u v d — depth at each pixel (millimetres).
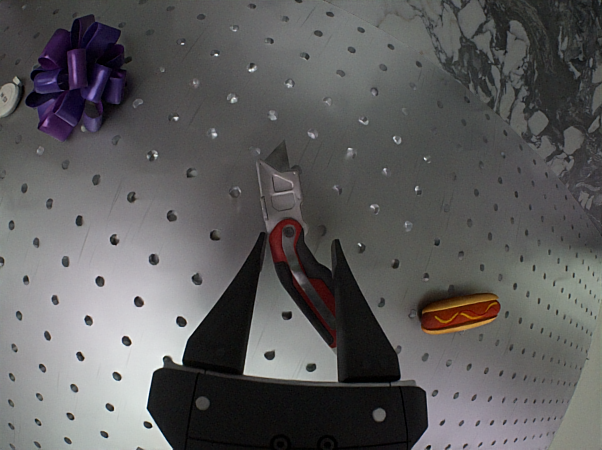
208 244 277
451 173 358
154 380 100
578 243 441
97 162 254
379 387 106
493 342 356
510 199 379
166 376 101
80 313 239
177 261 269
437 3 257
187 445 80
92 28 175
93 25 173
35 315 224
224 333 124
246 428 88
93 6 252
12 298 216
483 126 375
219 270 278
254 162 293
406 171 333
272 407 96
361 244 321
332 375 297
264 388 102
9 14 211
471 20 255
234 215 285
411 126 340
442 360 332
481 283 353
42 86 166
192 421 87
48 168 238
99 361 240
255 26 302
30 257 227
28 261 226
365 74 331
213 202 281
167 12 277
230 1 297
